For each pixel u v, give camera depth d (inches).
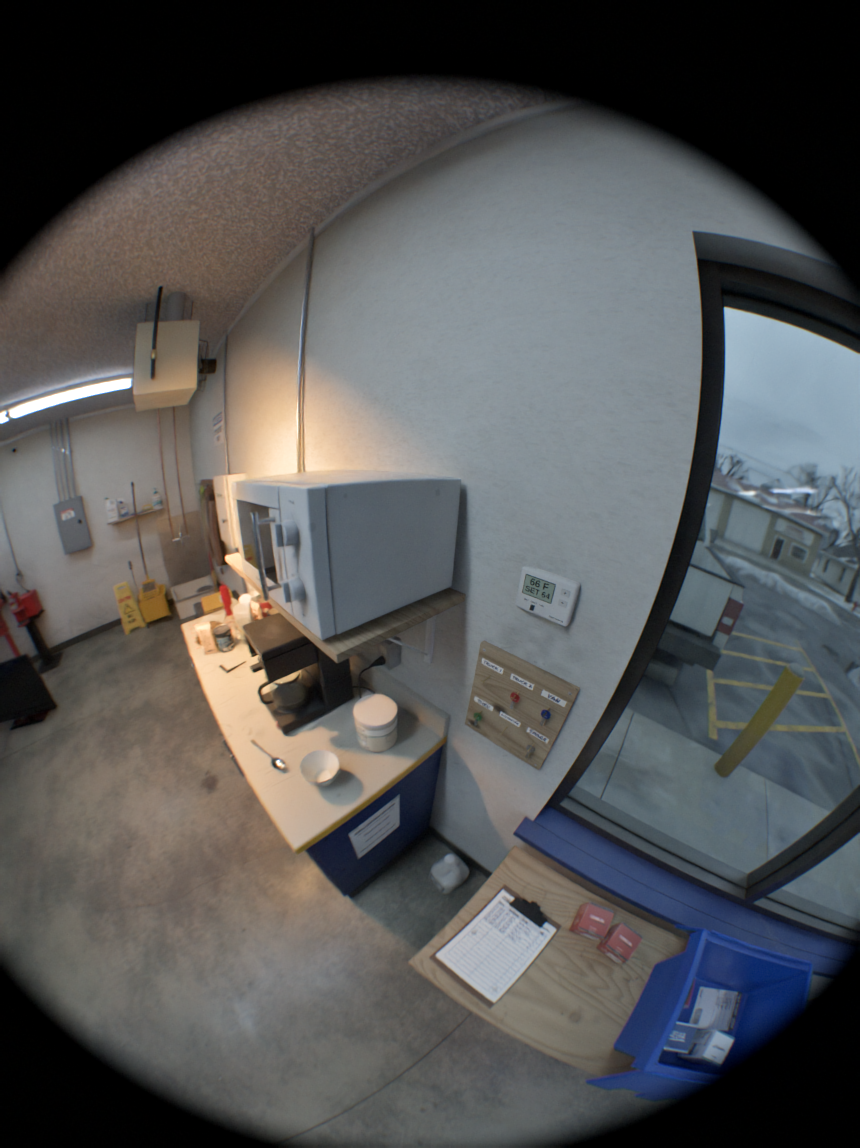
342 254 21.23
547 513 21.00
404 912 41.19
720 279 5.97
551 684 25.01
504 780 34.43
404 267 18.26
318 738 37.21
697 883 20.11
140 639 107.51
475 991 16.17
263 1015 18.81
